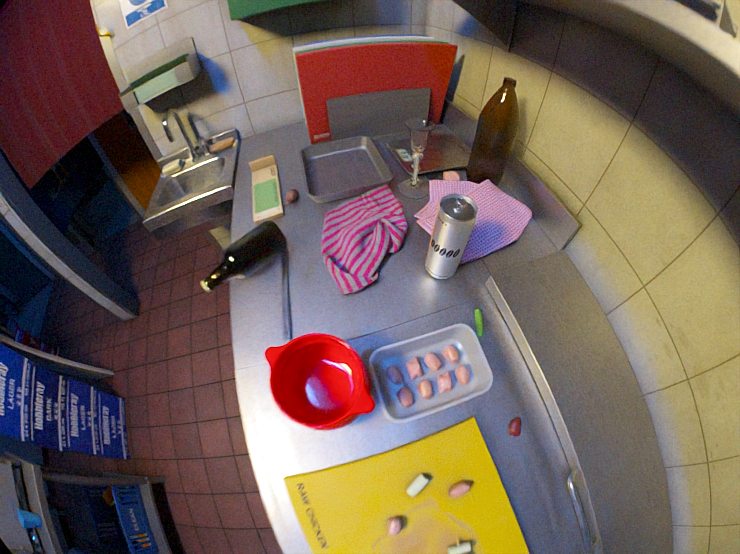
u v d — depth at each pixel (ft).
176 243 5.525
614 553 0.433
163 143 2.210
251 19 1.557
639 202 0.941
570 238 1.513
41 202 1.888
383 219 1.635
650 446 0.762
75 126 1.521
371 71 1.777
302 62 1.523
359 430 1.101
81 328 4.107
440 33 1.959
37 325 3.902
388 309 1.436
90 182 3.351
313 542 0.748
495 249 1.618
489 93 1.804
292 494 0.882
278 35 1.816
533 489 0.873
